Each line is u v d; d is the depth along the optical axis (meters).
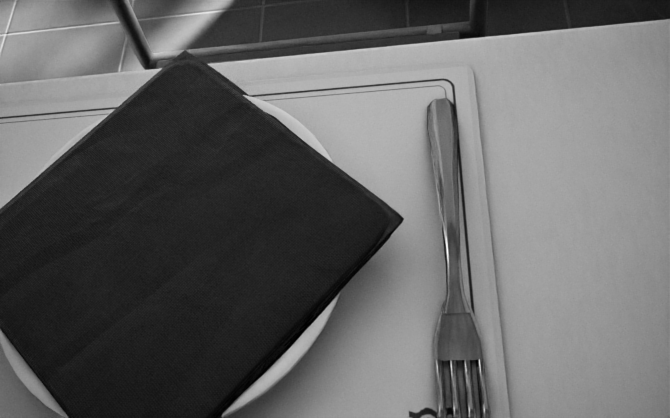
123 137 0.392
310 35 1.424
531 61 0.403
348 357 0.335
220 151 0.375
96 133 0.398
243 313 0.328
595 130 0.374
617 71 0.389
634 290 0.330
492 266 0.344
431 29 0.820
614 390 0.311
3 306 0.355
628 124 0.372
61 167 0.391
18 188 0.422
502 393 0.315
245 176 0.365
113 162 0.385
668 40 0.393
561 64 0.398
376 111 0.401
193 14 1.514
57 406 0.327
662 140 0.364
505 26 1.343
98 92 0.454
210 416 0.309
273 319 0.324
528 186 0.366
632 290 0.330
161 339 0.329
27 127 0.445
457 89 0.398
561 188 0.362
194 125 0.387
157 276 0.346
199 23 1.498
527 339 0.328
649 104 0.376
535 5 1.354
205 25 1.492
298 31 1.435
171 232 0.357
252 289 0.333
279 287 0.331
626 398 0.308
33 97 0.462
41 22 1.592
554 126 0.380
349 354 0.336
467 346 0.324
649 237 0.341
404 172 0.378
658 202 0.348
